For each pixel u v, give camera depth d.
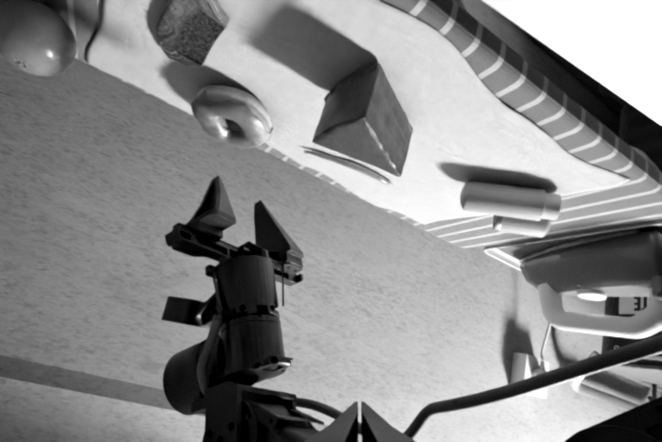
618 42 0.271
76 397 0.569
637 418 0.187
